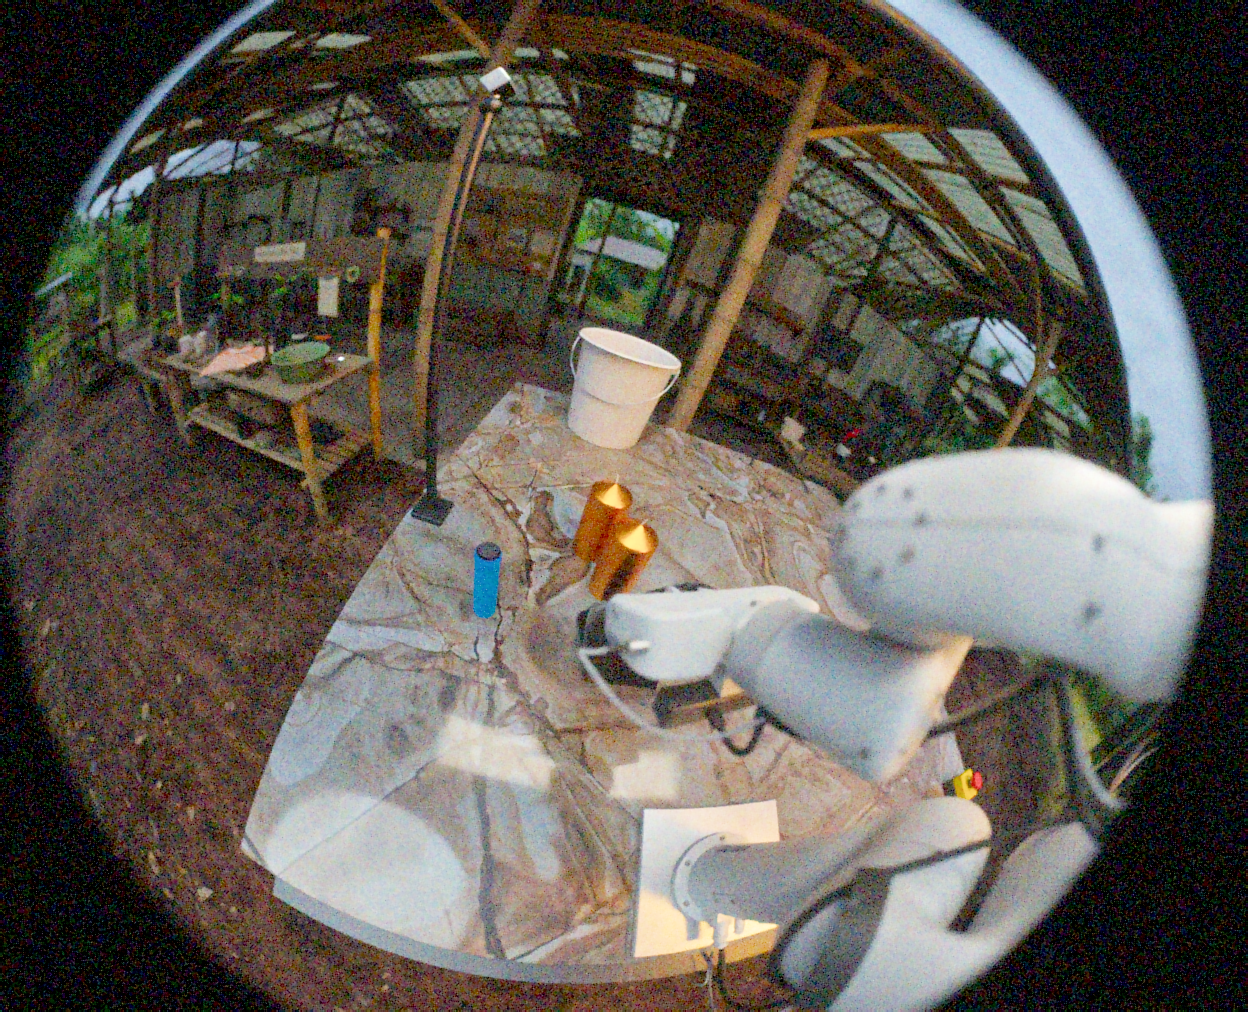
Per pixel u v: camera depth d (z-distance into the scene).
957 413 3.823
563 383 3.272
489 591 0.405
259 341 1.137
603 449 0.906
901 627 0.094
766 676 0.175
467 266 3.322
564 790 0.296
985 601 0.061
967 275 2.207
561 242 3.135
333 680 0.294
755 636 0.197
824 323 3.292
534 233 3.045
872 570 0.108
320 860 0.127
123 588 0.413
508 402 0.961
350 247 0.952
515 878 0.198
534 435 0.858
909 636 0.107
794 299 3.200
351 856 0.150
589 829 0.264
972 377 3.458
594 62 1.611
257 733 0.527
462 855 0.202
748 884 0.151
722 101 1.834
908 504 0.101
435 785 0.255
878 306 4.828
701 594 0.291
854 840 0.121
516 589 0.499
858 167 1.911
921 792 0.307
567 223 2.995
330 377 1.054
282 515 1.160
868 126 0.548
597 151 2.442
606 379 0.788
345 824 0.176
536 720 0.357
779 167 0.792
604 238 5.294
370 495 1.459
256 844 0.093
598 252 5.474
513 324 3.757
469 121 0.747
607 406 0.831
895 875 0.053
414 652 0.369
